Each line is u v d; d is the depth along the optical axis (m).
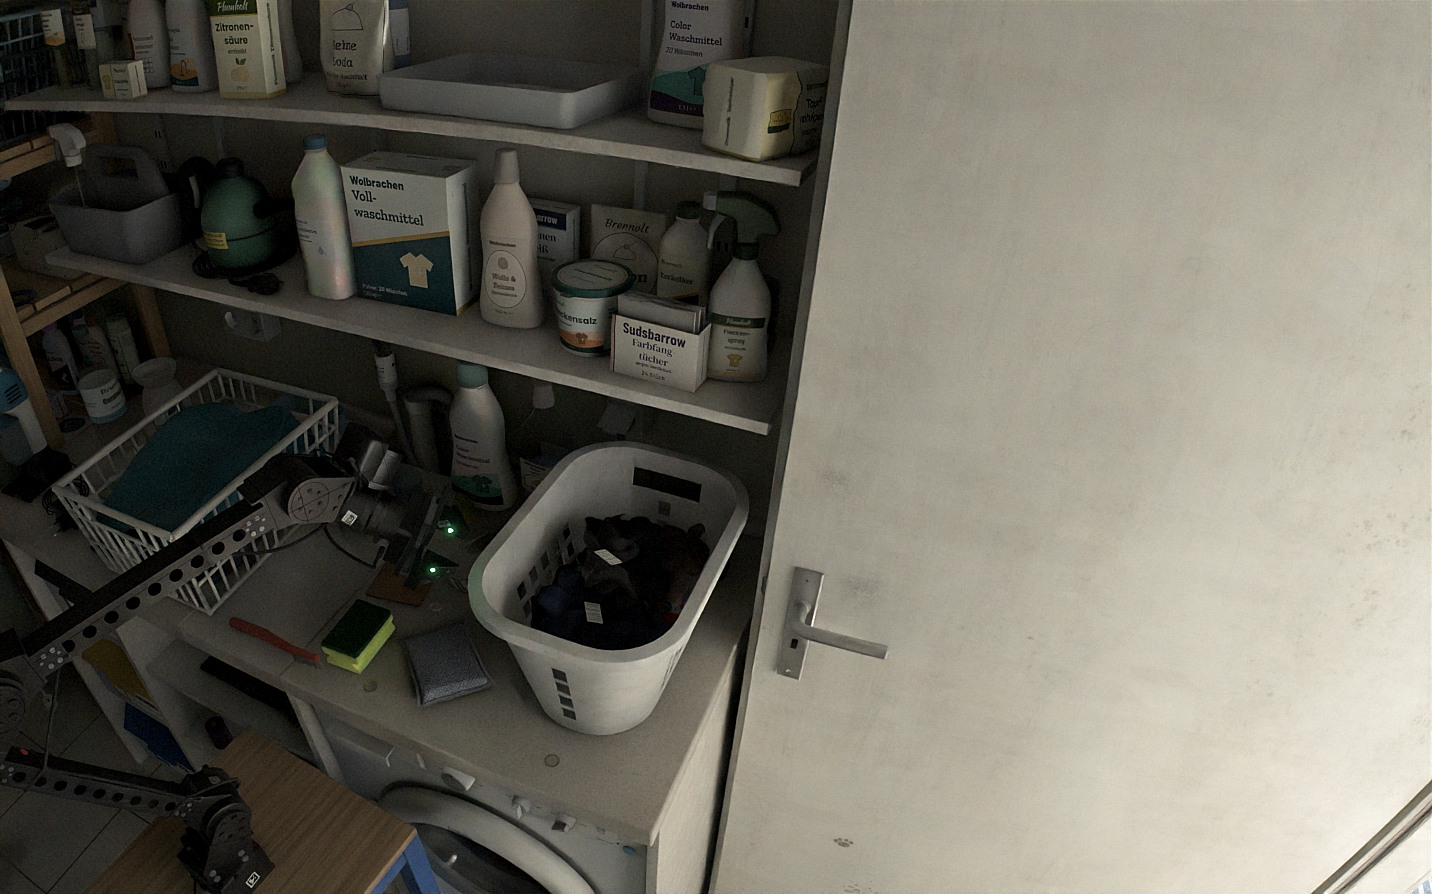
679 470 1.232
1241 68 0.616
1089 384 0.833
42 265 1.468
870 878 1.495
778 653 1.196
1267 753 1.040
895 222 0.801
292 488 0.844
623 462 1.249
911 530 1.008
